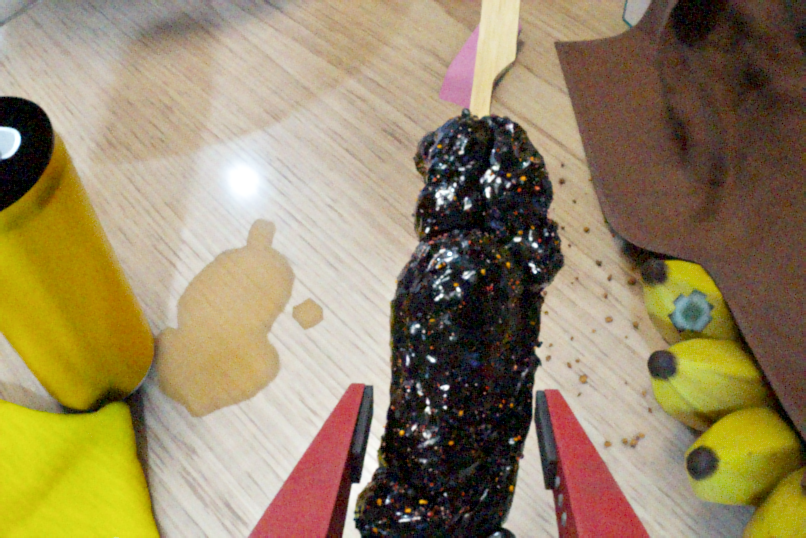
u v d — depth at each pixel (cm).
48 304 28.3
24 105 26.8
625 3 46.5
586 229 39.4
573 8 48.2
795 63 35.6
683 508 32.3
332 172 41.9
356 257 39.2
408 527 18.0
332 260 39.1
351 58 46.3
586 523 14.7
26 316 28.4
